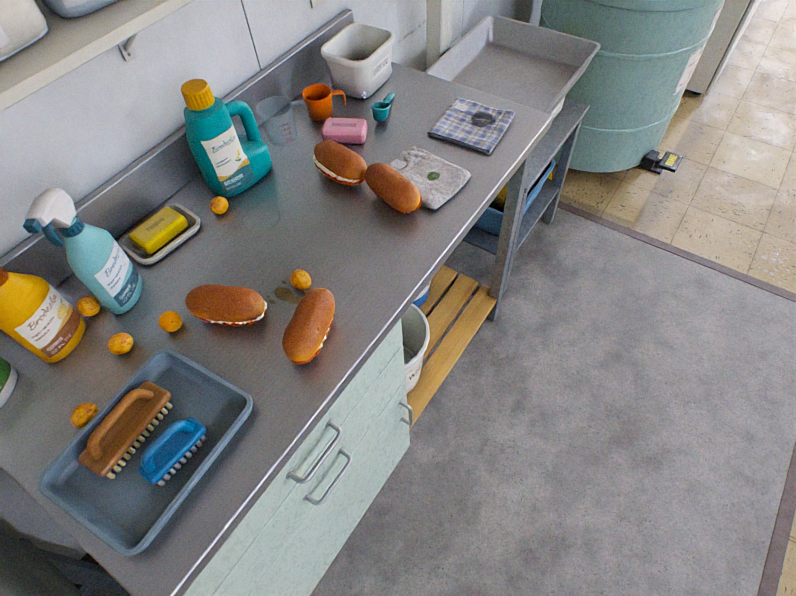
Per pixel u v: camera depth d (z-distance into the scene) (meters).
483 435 1.722
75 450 0.794
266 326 0.933
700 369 1.827
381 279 0.984
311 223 1.077
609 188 2.366
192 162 1.147
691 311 1.967
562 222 2.257
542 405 1.774
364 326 0.924
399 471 1.666
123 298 0.939
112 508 0.757
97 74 0.914
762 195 2.300
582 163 2.272
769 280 2.034
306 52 1.294
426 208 1.088
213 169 1.053
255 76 1.205
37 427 0.839
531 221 1.978
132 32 0.733
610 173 2.422
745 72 2.838
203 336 0.927
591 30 1.846
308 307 0.863
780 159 2.428
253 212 1.103
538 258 2.147
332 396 0.855
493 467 1.660
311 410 0.836
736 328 1.916
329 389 0.856
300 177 1.160
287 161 1.194
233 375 0.879
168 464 0.756
